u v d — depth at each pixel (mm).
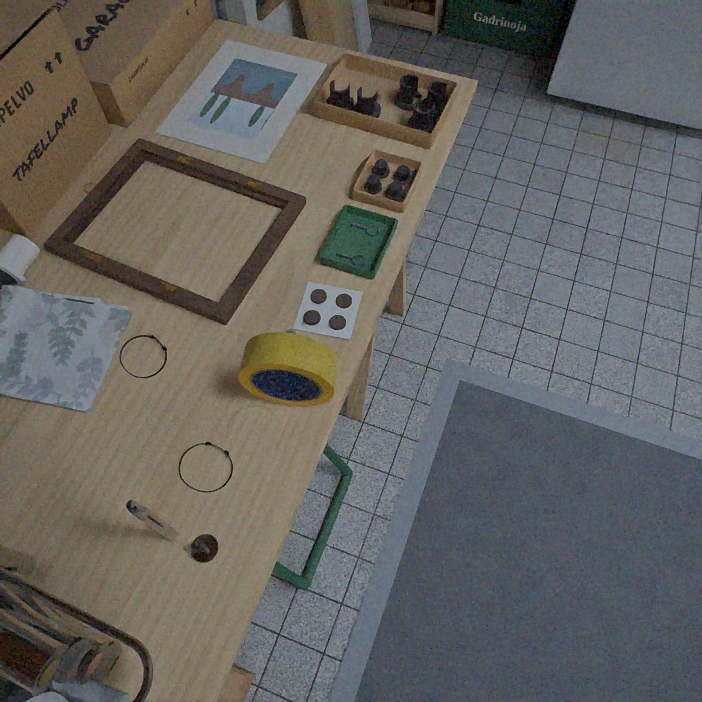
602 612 1275
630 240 1765
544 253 1743
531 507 1384
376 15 2245
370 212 826
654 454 1443
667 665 1226
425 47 2206
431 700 1199
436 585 1303
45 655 435
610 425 1480
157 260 810
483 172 1900
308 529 1366
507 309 1650
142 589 608
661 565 1320
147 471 668
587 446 1454
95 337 747
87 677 526
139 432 691
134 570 617
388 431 1481
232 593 606
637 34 1740
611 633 1255
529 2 2020
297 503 651
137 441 685
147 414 701
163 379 723
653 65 1797
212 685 567
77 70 820
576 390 1530
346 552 1342
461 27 2180
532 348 1590
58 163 841
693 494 1396
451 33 2213
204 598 604
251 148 909
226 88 979
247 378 653
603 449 1450
